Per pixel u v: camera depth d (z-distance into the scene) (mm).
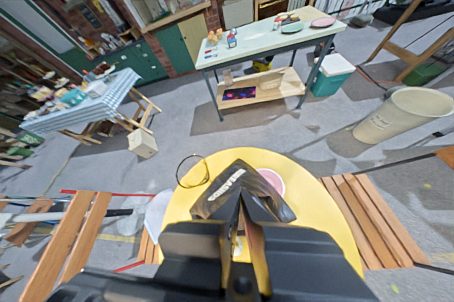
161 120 1946
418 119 679
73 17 2056
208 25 1847
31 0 1842
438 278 594
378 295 617
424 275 610
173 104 2101
